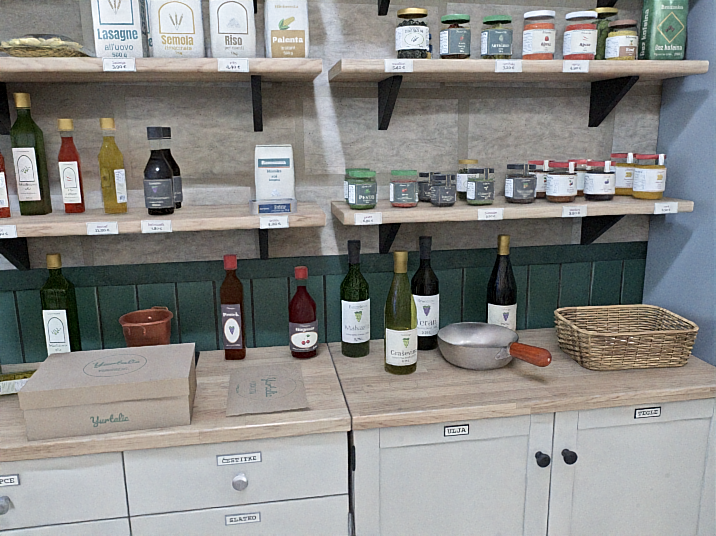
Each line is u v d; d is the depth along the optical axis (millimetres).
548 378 1386
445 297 1683
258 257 1579
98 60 1188
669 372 1411
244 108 1494
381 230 1572
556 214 1413
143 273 1529
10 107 1409
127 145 1470
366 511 1286
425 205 1451
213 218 1290
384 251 1593
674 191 1611
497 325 1568
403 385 1359
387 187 1594
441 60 1295
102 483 1179
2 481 1143
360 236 1610
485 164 1623
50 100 1420
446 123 1583
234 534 1248
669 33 1430
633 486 1392
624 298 1775
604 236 1725
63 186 1349
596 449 1354
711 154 1473
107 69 1193
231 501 1231
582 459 1353
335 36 1491
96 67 1190
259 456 1217
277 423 1191
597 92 1588
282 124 1516
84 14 1394
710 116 1470
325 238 1596
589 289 1751
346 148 1555
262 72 1251
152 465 1187
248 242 1566
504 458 1320
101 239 1504
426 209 1376
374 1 1490
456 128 1590
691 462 1404
